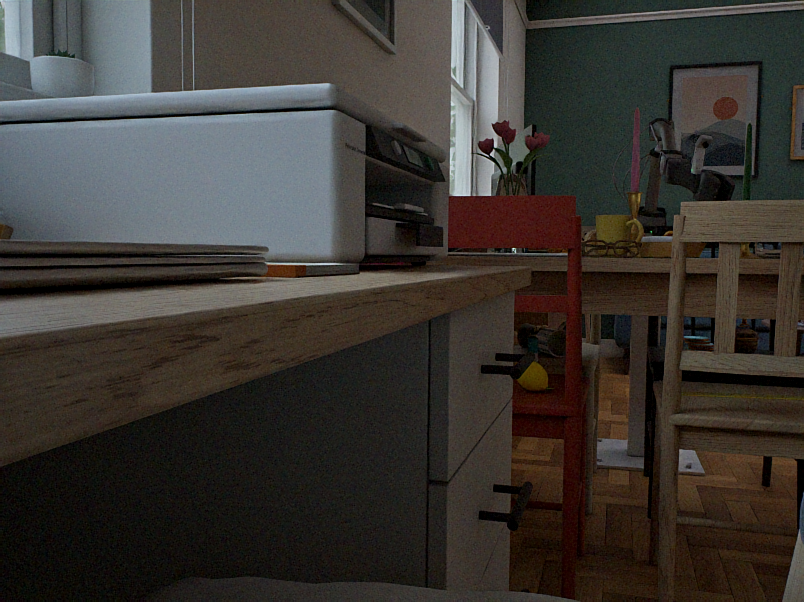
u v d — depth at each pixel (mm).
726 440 1418
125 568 738
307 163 639
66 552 756
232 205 660
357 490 666
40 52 1145
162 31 1206
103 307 223
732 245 1340
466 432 717
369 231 710
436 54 2970
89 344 169
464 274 606
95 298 264
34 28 1132
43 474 758
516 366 769
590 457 2195
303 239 644
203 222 669
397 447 653
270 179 649
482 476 812
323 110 638
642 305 1642
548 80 5597
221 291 317
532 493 2384
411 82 2631
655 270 1583
